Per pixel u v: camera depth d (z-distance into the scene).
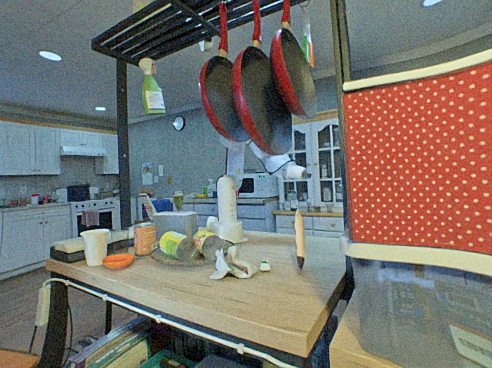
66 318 0.950
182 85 3.392
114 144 5.027
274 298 0.567
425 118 0.306
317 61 2.845
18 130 3.738
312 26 2.149
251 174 3.064
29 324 2.269
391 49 2.577
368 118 0.340
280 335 0.446
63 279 0.907
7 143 3.649
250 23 2.080
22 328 2.238
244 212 3.038
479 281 0.385
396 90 0.321
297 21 2.071
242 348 0.501
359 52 2.643
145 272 0.767
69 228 3.986
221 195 1.087
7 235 3.390
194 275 0.727
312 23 2.104
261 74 0.864
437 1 1.947
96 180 4.993
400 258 0.325
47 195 4.120
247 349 0.496
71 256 0.878
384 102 0.330
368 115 0.340
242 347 0.502
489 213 0.281
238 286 0.639
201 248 0.830
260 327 0.467
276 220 3.009
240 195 3.150
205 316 0.535
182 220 1.085
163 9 1.052
